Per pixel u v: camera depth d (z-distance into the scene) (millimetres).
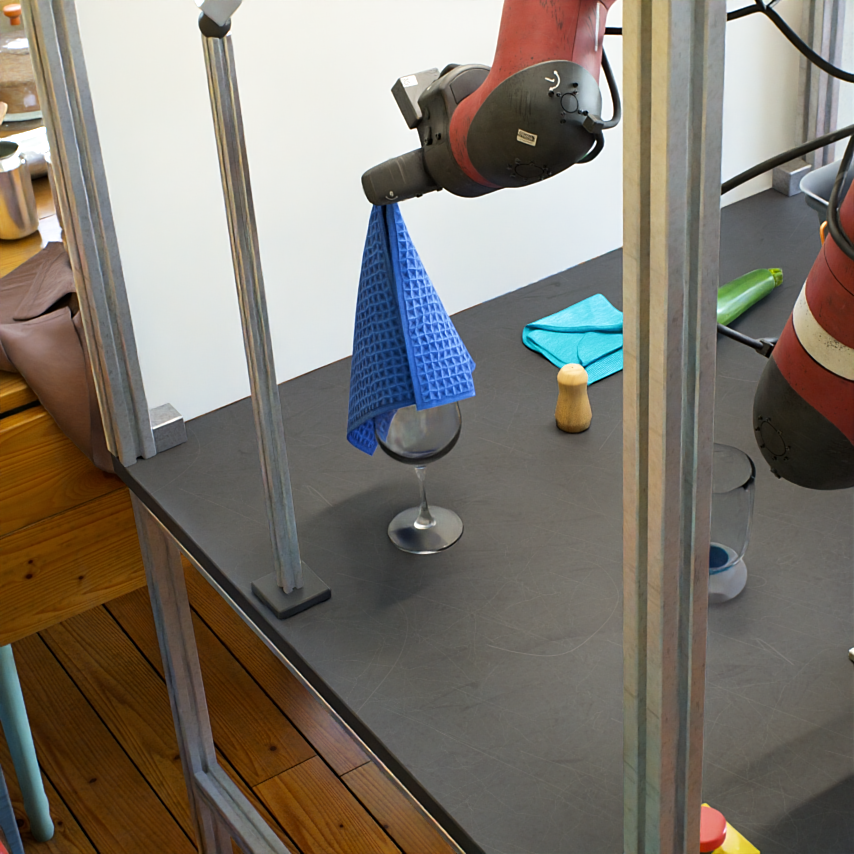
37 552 2225
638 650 1213
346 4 1997
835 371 1380
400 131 2117
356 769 2629
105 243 1917
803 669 1731
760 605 1809
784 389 1434
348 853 2500
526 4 1462
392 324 1768
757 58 2390
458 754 1666
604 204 2354
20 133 2553
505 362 2196
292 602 1836
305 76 2010
